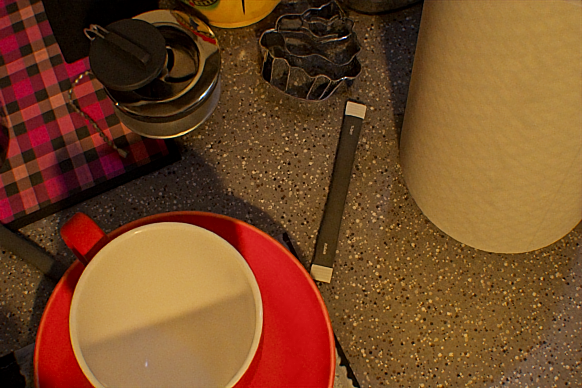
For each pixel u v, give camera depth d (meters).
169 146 0.577
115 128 0.582
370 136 0.582
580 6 0.343
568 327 0.532
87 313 0.456
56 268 0.541
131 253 0.466
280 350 0.512
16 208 0.561
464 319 0.535
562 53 0.371
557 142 0.431
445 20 0.415
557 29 0.359
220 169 0.573
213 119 0.587
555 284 0.542
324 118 0.587
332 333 0.500
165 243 0.469
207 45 0.558
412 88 0.506
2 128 0.554
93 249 0.459
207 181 0.570
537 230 0.522
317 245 0.547
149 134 0.565
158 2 0.623
